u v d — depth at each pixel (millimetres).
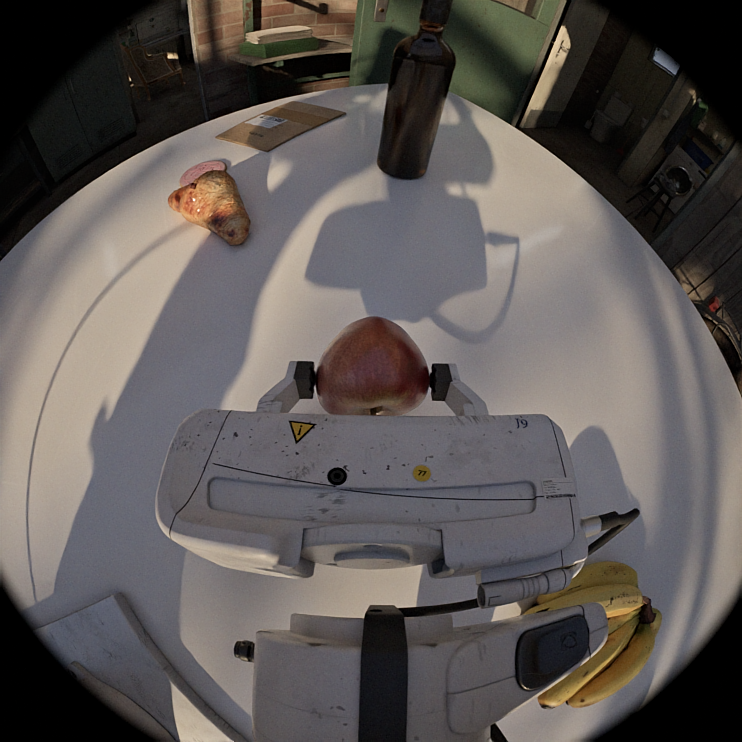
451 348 296
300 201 355
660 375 324
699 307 646
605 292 364
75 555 167
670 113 1247
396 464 129
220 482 121
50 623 108
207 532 94
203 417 141
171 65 1906
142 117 1919
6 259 282
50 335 247
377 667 55
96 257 297
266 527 102
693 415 309
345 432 140
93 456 211
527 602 208
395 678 52
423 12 174
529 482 123
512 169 459
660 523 242
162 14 1933
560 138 2396
